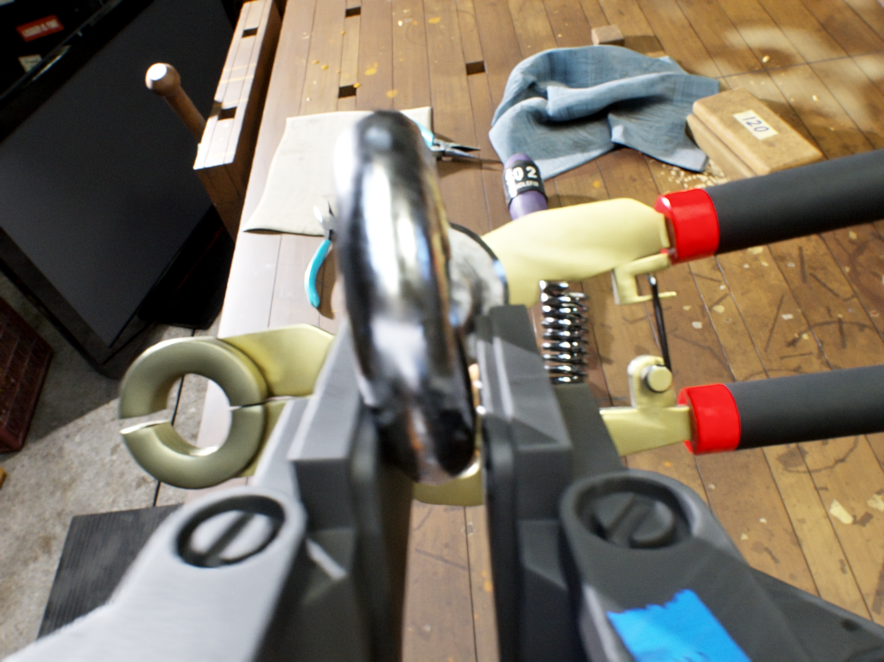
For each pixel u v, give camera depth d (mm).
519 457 59
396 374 60
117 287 1637
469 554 407
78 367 1796
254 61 850
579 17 785
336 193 64
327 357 137
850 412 130
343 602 57
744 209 125
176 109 833
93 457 1599
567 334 133
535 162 627
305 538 55
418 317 59
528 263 133
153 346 1798
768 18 720
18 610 1381
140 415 138
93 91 1486
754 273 505
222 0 1842
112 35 1504
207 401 515
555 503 60
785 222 126
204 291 1871
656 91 622
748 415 131
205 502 58
